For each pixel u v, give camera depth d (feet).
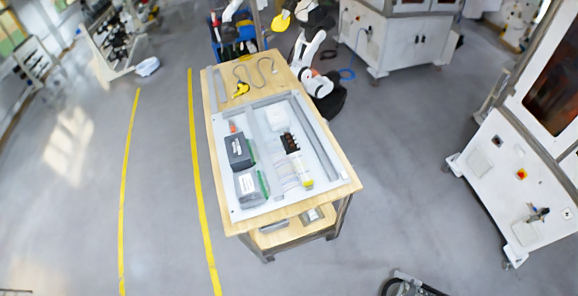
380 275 4.771
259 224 3.108
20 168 8.076
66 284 4.821
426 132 7.023
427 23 6.979
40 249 5.476
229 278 5.048
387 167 6.422
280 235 4.837
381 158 6.616
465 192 5.643
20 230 5.927
